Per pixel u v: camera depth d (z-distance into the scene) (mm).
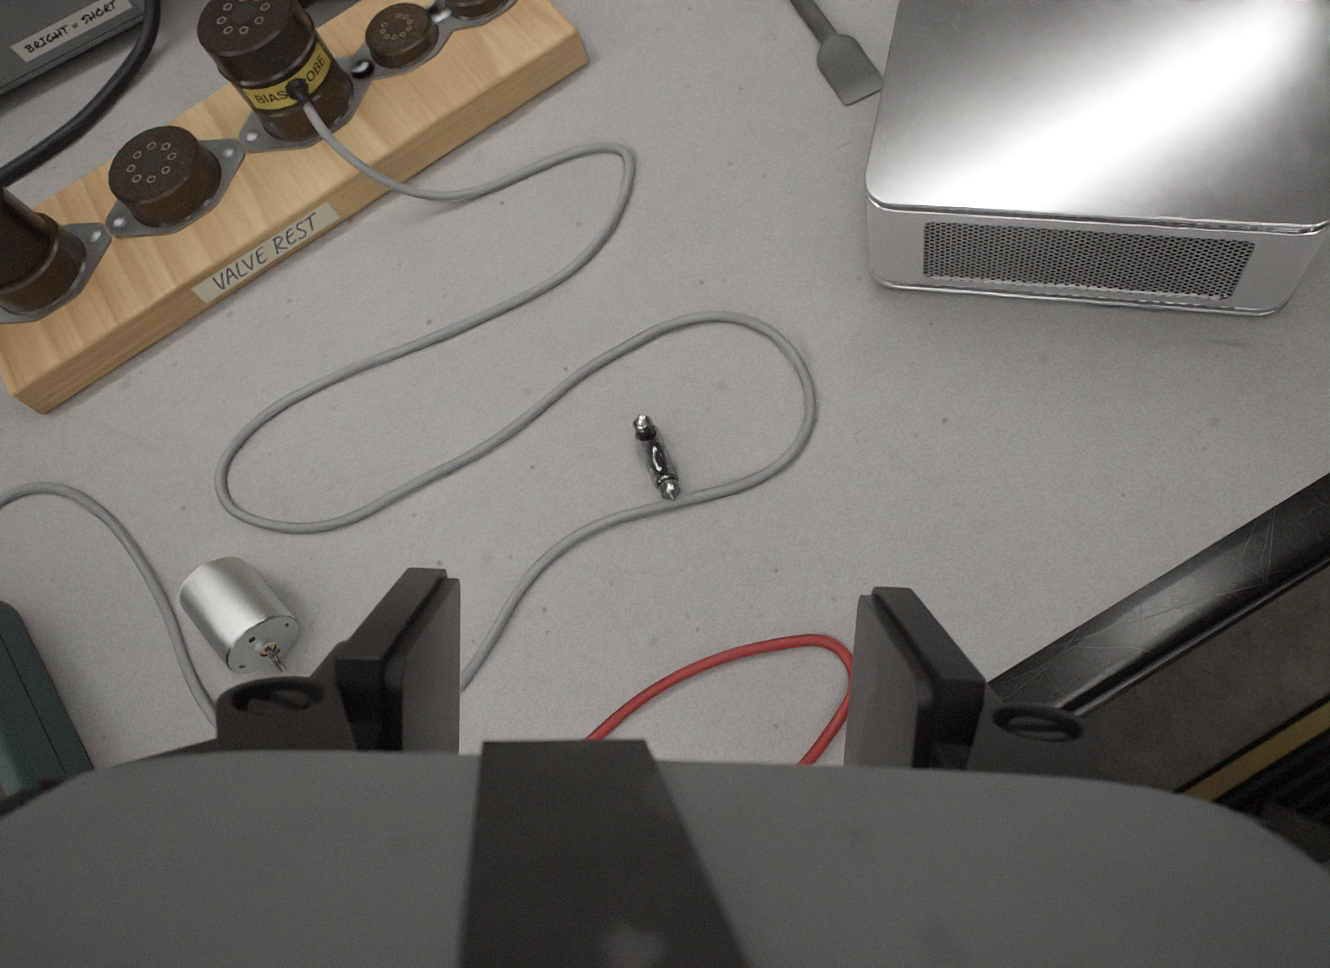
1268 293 322
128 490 391
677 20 429
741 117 404
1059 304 350
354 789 78
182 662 356
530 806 73
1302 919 67
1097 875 70
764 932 59
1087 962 59
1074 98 322
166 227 411
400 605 137
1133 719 1054
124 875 65
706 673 325
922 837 73
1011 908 64
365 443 379
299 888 63
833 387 354
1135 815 81
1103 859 73
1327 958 63
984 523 327
